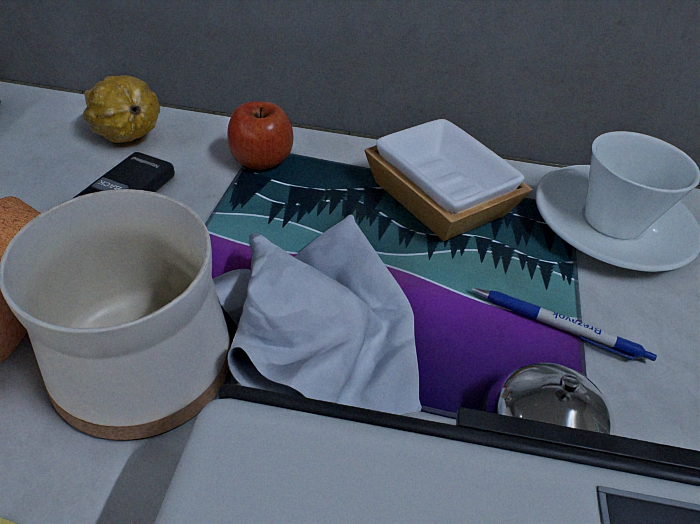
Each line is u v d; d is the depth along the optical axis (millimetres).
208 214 533
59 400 355
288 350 397
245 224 523
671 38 1603
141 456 363
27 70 2004
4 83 673
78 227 371
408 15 1676
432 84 1801
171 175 560
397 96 1846
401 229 534
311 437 271
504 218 557
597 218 530
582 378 372
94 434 364
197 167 584
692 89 1685
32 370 401
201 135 625
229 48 1831
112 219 379
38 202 528
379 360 417
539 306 477
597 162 498
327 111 1921
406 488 257
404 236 527
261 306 383
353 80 1835
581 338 450
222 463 259
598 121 1794
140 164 551
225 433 270
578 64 1690
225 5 1743
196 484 251
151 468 358
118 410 345
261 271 388
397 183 535
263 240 431
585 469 272
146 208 377
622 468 279
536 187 602
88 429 362
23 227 342
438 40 1709
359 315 399
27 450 360
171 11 1783
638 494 261
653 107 1737
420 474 262
